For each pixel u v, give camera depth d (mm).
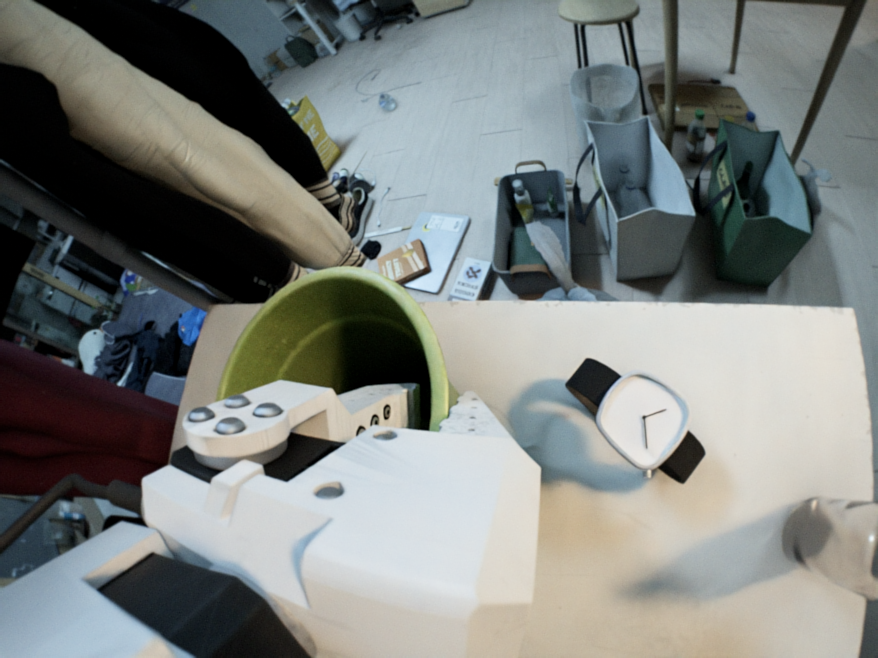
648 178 955
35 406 170
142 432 299
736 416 147
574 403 192
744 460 136
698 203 728
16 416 150
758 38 997
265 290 520
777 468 124
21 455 153
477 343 231
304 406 71
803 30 884
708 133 971
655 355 181
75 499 894
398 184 1479
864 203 606
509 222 1127
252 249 364
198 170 295
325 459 54
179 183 292
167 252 367
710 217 880
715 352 165
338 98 2169
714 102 969
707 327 172
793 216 582
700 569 124
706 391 160
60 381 348
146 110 226
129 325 1727
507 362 218
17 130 134
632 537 149
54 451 181
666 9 517
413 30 2284
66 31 133
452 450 58
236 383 155
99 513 872
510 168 1267
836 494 99
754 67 961
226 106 347
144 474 296
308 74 2783
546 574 159
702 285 831
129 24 206
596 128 842
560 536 165
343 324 171
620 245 780
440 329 246
